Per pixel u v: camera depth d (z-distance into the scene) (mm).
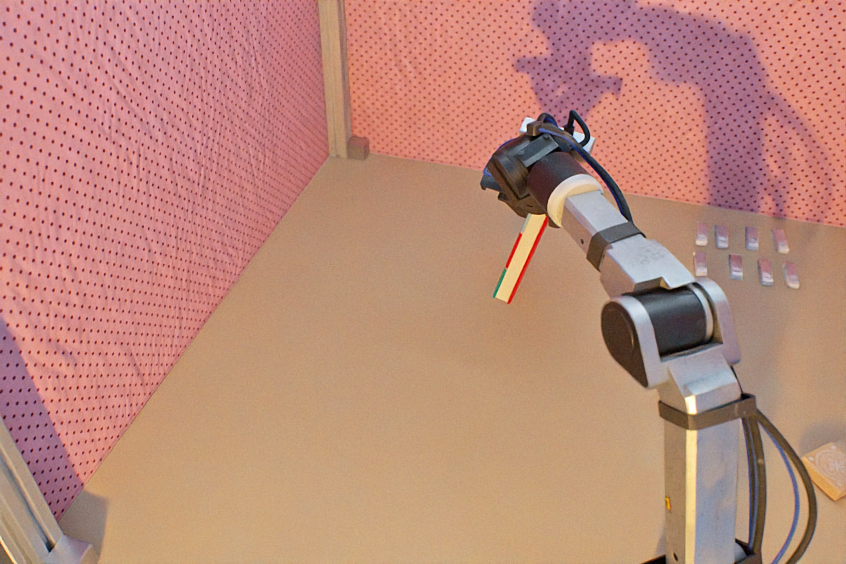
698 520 636
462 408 1069
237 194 1225
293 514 935
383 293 1260
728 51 1280
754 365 1139
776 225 1421
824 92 1278
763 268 1300
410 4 1386
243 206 1254
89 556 863
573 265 1322
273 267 1310
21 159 755
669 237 1388
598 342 1174
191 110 1044
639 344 612
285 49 1298
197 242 1128
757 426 621
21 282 787
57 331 857
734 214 1448
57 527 860
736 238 1388
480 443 1022
